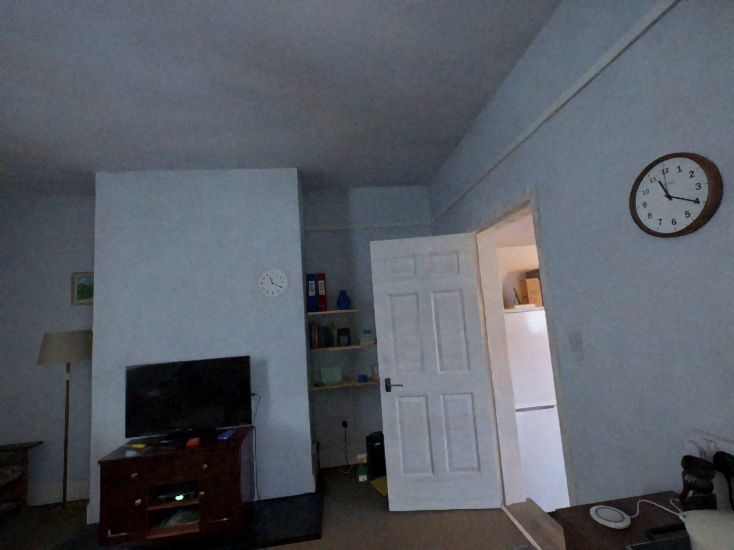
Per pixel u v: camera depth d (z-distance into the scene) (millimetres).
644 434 1183
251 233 2789
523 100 1773
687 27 967
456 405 2383
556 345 1613
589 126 1344
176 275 2681
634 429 1222
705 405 979
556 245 1583
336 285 3318
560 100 1471
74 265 3062
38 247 3045
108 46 1511
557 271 1587
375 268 2528
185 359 2614
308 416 2670
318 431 3136
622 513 958
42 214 3082
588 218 1378
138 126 2131
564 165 1498
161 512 2303
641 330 1170
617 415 1293
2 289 2971
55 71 1633
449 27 1544
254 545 2071
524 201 1817
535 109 1677
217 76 1746
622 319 1244
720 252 918
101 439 2482
